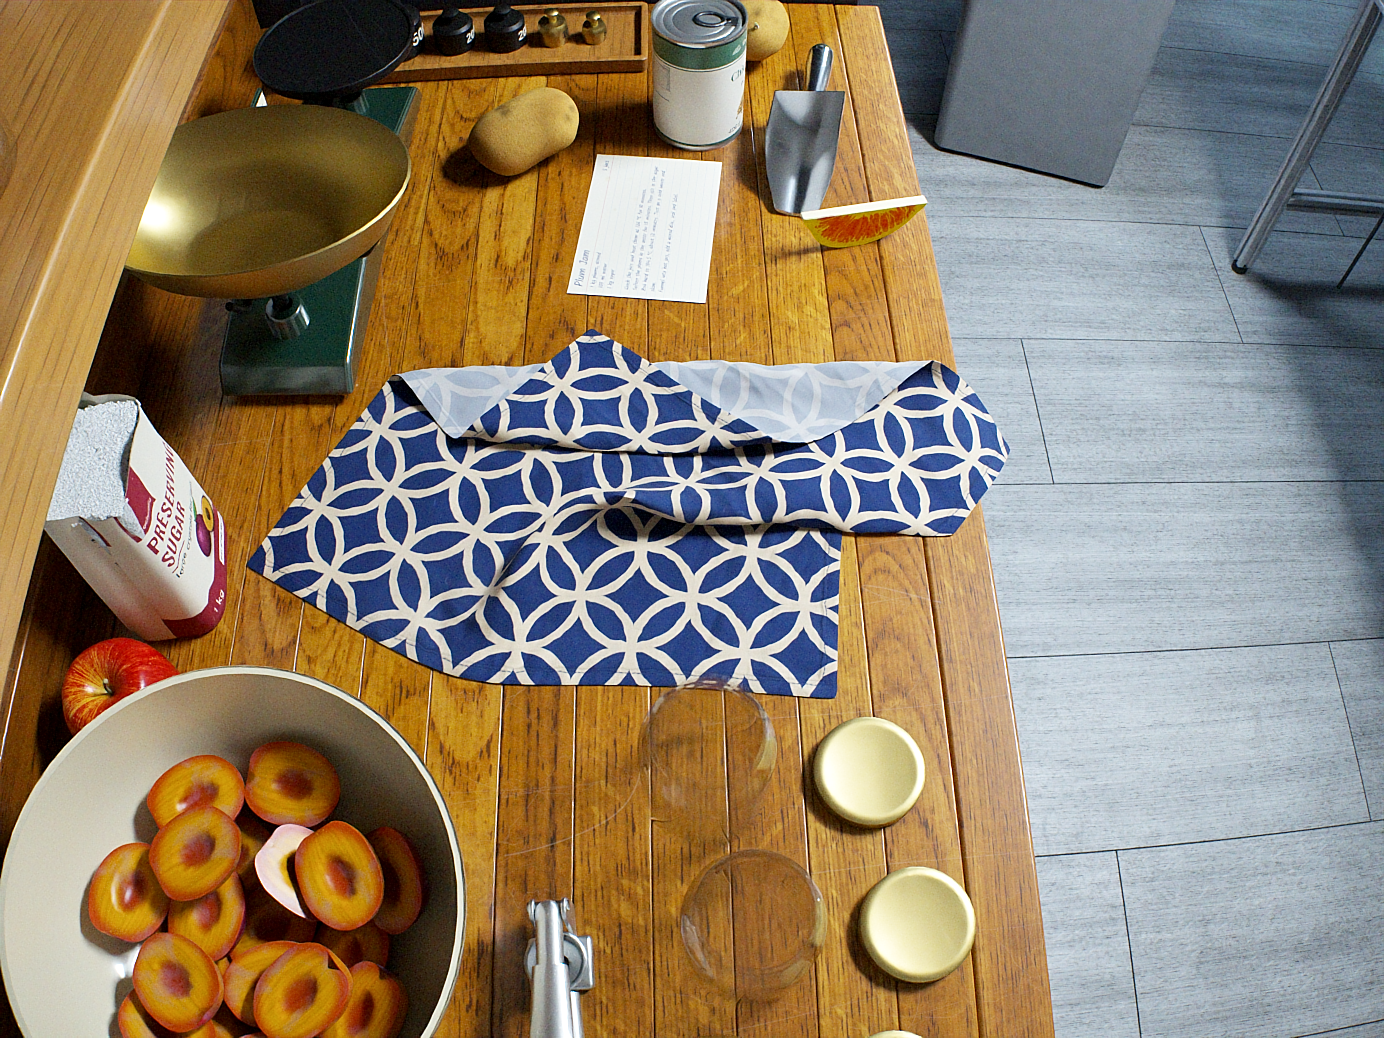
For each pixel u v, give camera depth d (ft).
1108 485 5.931
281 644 2.232
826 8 3.284
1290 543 5.756
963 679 2.203
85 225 0.991
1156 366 6.343
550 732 2.148
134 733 1.849
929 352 2.607
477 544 2.346
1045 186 7.076
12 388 0.871
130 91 1.065
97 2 1.142
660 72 2.767
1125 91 6.337
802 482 2.359
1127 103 6.406
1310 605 5.568
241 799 1.908
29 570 0.899
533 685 2.195
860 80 3.105
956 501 2.402
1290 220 7.009
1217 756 5.164
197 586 2.122
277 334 2.477
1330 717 5.250
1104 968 4.675
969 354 6.363
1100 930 4.762
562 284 2.705
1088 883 4.873
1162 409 6.189
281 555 2.330
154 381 2.568
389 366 2.583
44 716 2.070
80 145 1.010
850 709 2.173
